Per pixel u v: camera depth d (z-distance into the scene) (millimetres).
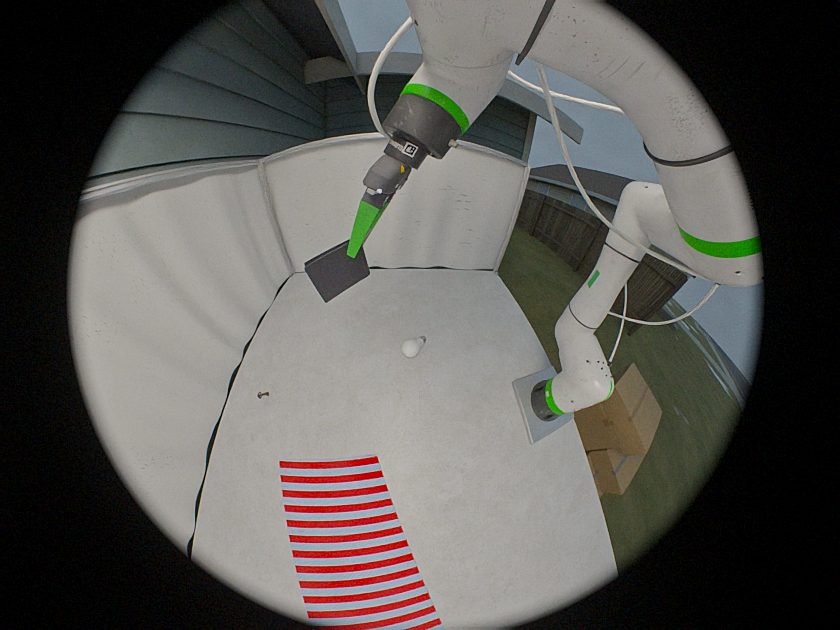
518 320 654
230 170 236
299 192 521
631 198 99
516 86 446
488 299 747
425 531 118
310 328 546
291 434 259
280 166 410
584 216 2559
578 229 2868
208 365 223
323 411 338
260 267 529
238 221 351
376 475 228
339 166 491
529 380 423
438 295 742
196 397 141
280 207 543
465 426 344
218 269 296
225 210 272
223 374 276
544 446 255
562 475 165
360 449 279
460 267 918
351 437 300
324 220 656
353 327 577
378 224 718
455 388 435
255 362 386
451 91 80
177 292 142
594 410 503
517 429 317
